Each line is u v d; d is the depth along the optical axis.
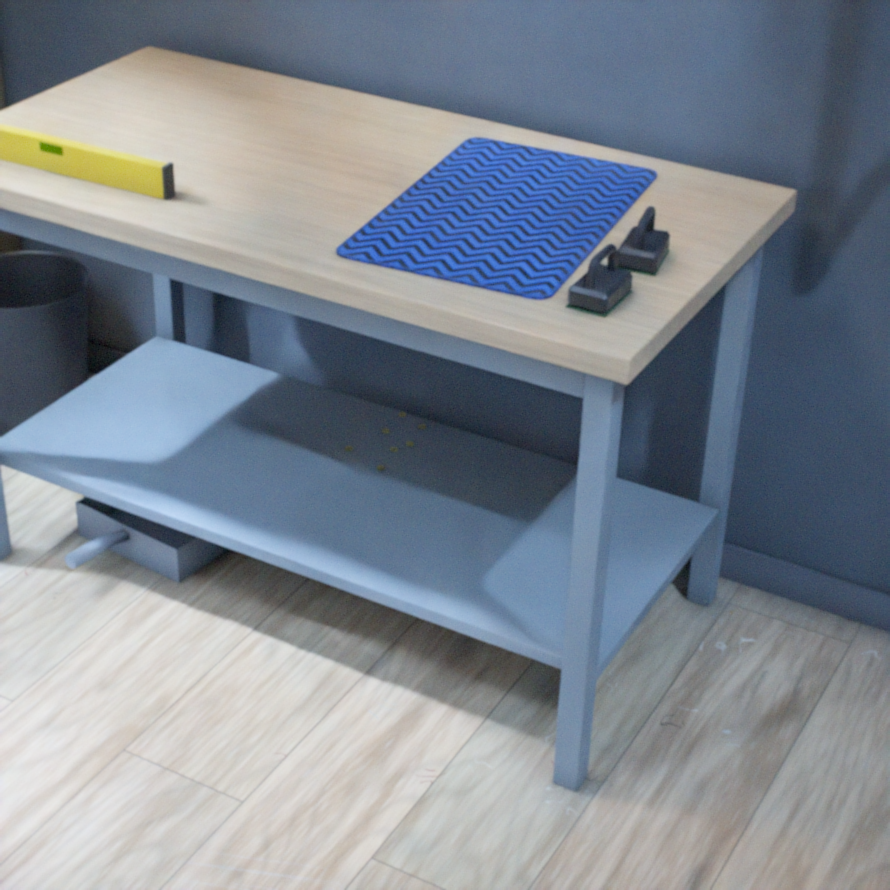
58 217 2.410
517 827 2.398
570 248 2.299
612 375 2.063
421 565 2.593
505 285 2.197
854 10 2.373
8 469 3.163
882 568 2.765
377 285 2.197
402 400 3.112
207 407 2.983
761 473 2.798
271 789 2.451
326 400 3.014
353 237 2.311
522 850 2.360
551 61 2.646
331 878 2.306
